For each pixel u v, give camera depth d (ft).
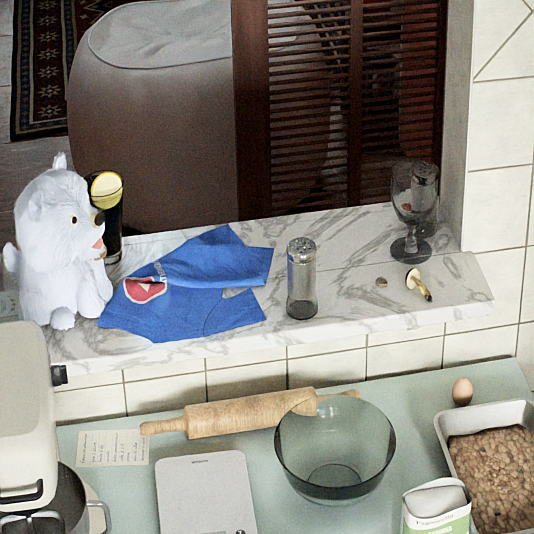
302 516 7.395
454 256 7.970
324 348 8.185
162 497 7.450
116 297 7.682
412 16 13.933
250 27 11.485
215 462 7.664
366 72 11.938
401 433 7.901
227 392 8.220
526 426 7.889
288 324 7.503
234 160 13.362
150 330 7.468
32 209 7.146
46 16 18.467
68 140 15.774
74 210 7.282
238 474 7.583
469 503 6.749
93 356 7.322
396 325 7.577
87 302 7.514
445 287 7.733
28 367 6.603
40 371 6.585
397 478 7.606
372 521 7.348
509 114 7.574
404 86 12.082
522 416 7.897
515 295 8.259
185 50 13.248
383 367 8.349
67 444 7.891
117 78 13.360
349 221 8.285
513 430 7.844
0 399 6.416
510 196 7.868
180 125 13.153
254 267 7.917
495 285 8.189
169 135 13.217
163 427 7.832
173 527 7.267
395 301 7.642
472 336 8.360
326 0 11.503
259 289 7.764
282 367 8.200
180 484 7.529
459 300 7.633
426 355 8.366
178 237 8.198
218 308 7.620
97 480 7.650
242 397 7.926
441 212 8.340
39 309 7.458
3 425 6.268
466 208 7.853
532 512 7.309
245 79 11.734
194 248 7.976
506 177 7.793
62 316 7.475
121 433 7.958
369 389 8.220
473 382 8.239
